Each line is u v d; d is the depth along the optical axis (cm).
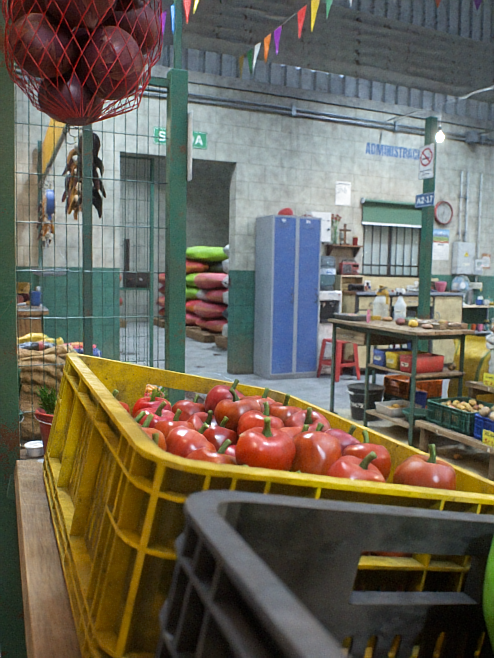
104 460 51.4
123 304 1328.5
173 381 87.6
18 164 557.7
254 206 658.8
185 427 64.0
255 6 647.1
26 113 555.9
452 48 757.0
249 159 651.0
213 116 629.8
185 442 61.9
